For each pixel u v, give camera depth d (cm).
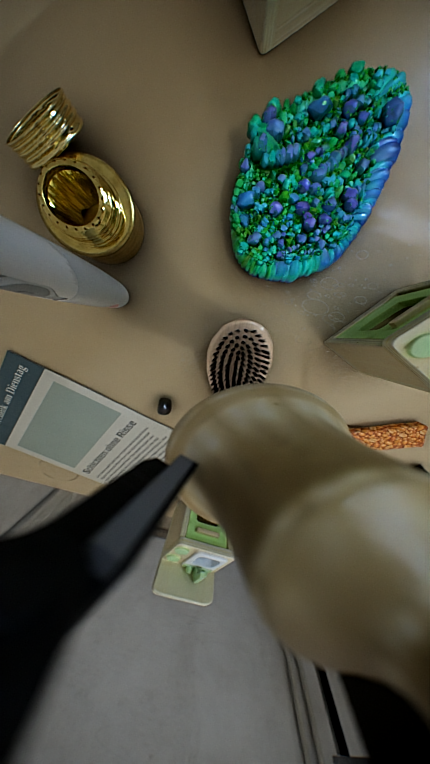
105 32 12.1
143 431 26.9
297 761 94.4
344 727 107.9
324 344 20.2
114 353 22.2
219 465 5.2
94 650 104.8
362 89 11.3
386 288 17.5
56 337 21.7
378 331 14.2
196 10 11.5
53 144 12.2
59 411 26.3
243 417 6.2
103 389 24.6
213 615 132.9
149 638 114.7
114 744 84.5
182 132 13.9
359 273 17.1
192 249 17.1
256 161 12.9
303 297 18.3
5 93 13.6
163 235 16.7
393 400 22.6
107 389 24.5
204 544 24.9
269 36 11.4
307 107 11.7
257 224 14.4
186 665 110.0
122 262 17.7
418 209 14.9
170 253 17.3
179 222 16.3
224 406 6.9
